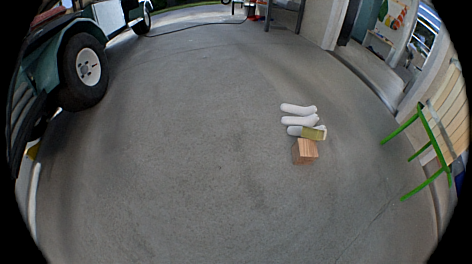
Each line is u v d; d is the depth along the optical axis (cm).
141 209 30.4
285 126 49.7
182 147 43.5
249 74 69.1
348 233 25.9
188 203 33.3
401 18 75.1
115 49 123.5
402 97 81.5
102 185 32.1
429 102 16.4
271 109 54.5
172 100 56.6
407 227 17.8
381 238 20.8
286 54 89.0
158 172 37.9
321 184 36.7
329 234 27.0
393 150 42.7
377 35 150.7
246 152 43.3
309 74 73.9
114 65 87.9
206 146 44.1
